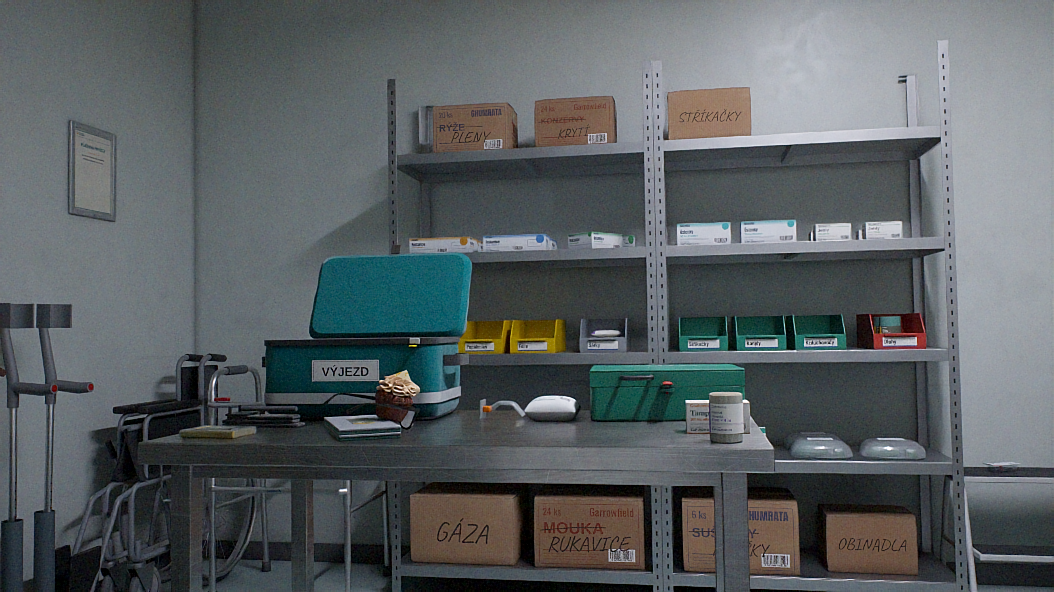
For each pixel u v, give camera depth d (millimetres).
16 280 2821
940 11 3328
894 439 3000
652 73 3082
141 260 3474
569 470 1390
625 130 3528
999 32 3287
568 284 3547
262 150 3812
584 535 3105
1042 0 3264
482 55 3648
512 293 3588
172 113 3709
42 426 2920
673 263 3446
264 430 1680
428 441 1474
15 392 2526
